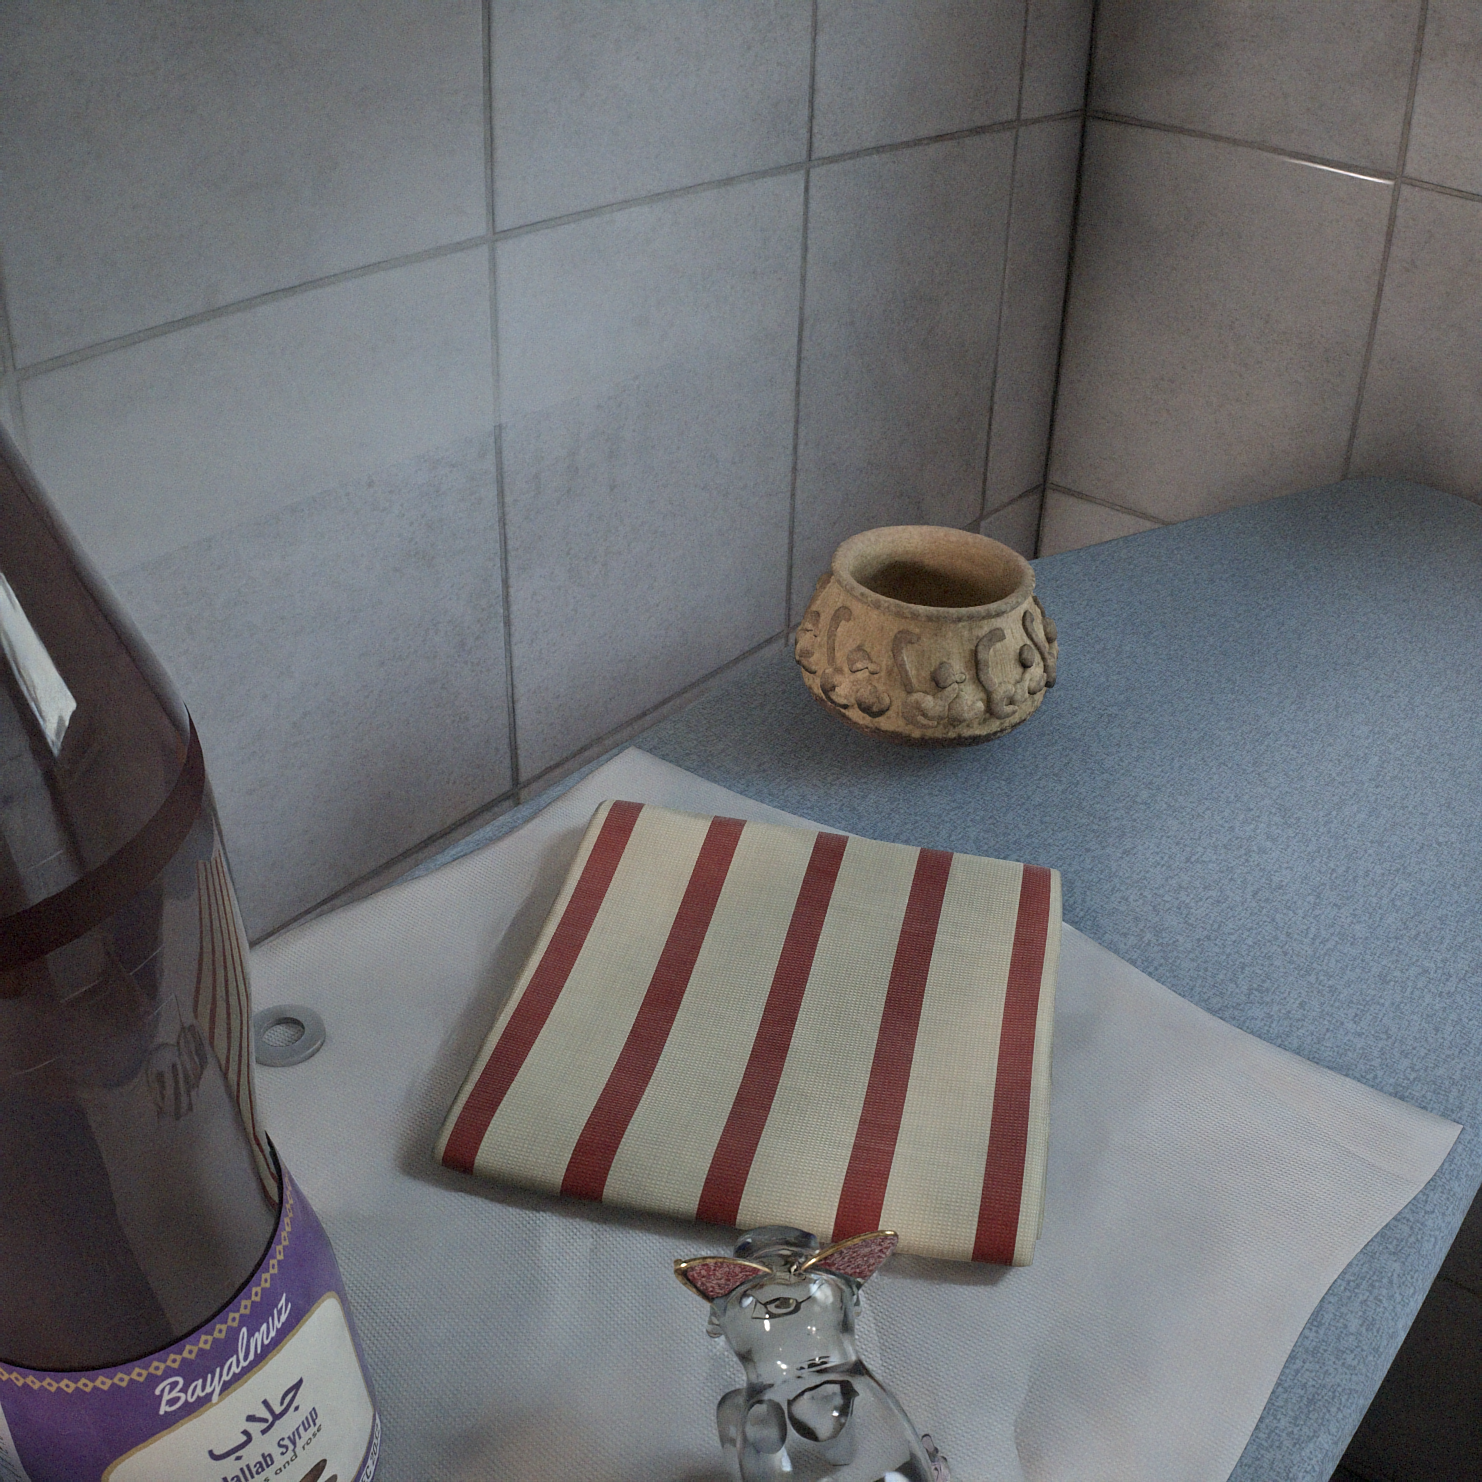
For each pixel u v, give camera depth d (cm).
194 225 46.4
